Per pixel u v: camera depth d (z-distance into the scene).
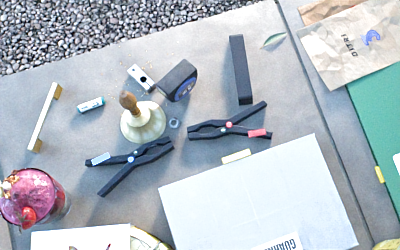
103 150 0.875
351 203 0.865
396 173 0.869
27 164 0.862
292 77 0.933
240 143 0.889
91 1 1.848
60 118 0.889
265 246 0.789
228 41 0.950
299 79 0.932
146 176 0.864
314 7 0.977
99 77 0.916
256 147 0.888
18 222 0.721
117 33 1.824
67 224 0.834
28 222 0.696
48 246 0.768
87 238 0.775
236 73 0.898
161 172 0.867
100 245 0.772
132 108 0.777
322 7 0.978
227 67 0.933
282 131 0.900
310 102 0.919
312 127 0.904
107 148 0.876
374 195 0.871
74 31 1.814
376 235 0.850
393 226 0.856
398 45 0.957
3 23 1.814
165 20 1.836
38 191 0.725
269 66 0.937
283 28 0.963
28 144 0.873
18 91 0.901
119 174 0.842
